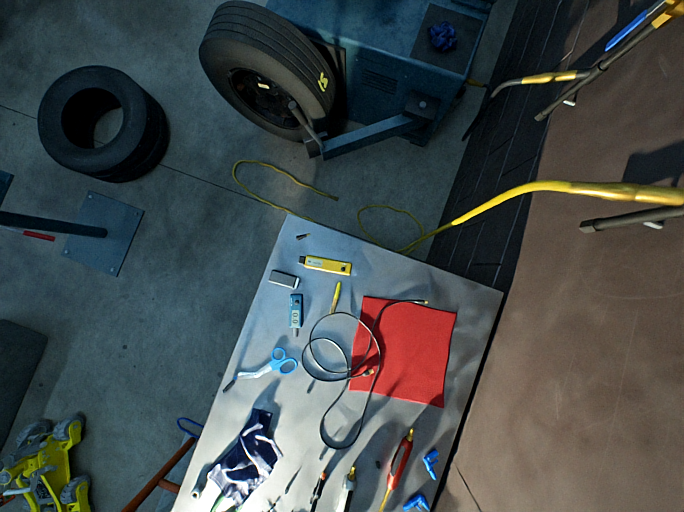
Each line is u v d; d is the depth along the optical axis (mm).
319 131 1357
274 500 669
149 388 1576
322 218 1623
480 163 1270
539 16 1209
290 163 1648
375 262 703
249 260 1614
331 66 1208
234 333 1588
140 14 1728
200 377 1575
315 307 698
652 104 485
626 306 404
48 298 1620
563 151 690
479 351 684
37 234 1097
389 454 672
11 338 1473
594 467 368
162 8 1728
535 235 678
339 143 1229
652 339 357
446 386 680
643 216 383
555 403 459
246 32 953
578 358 449
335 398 682
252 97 1360
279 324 697
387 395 679
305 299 700
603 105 608
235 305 1599
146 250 1629
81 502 1464
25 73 1716
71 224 1424
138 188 1654
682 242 363
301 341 693
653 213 370
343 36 1062
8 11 1746
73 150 1446
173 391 1573
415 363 683
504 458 521
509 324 652
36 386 1588
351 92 1363
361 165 1640
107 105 1656
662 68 492
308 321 696
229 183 1647
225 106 1678
